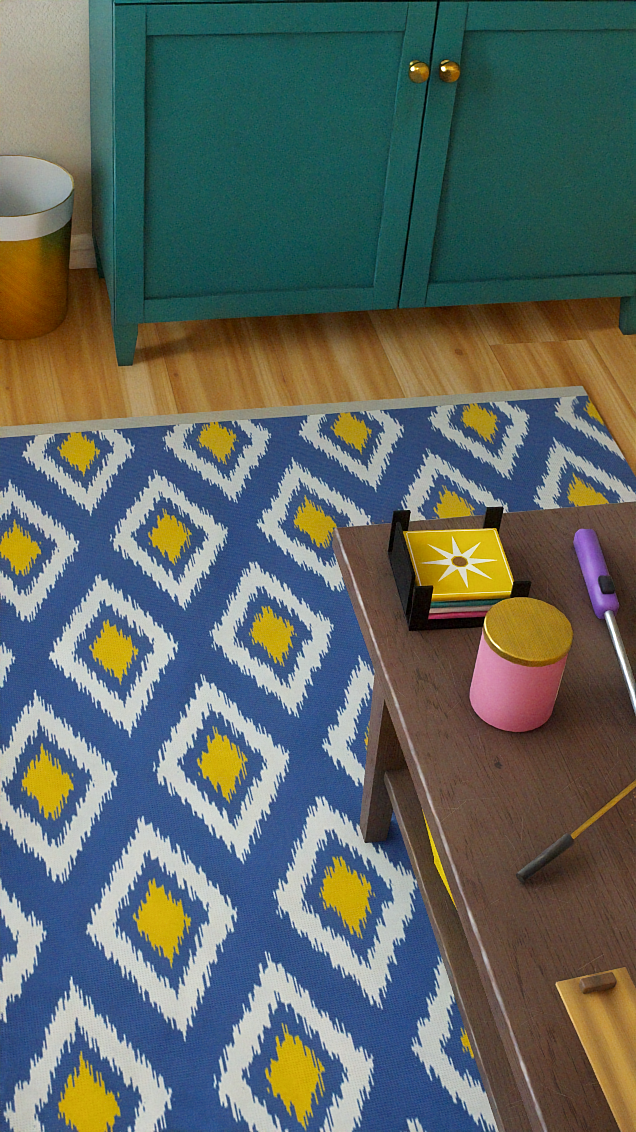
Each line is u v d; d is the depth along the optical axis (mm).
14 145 2599
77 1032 1639
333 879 1817
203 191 2359
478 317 2769
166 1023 1656
